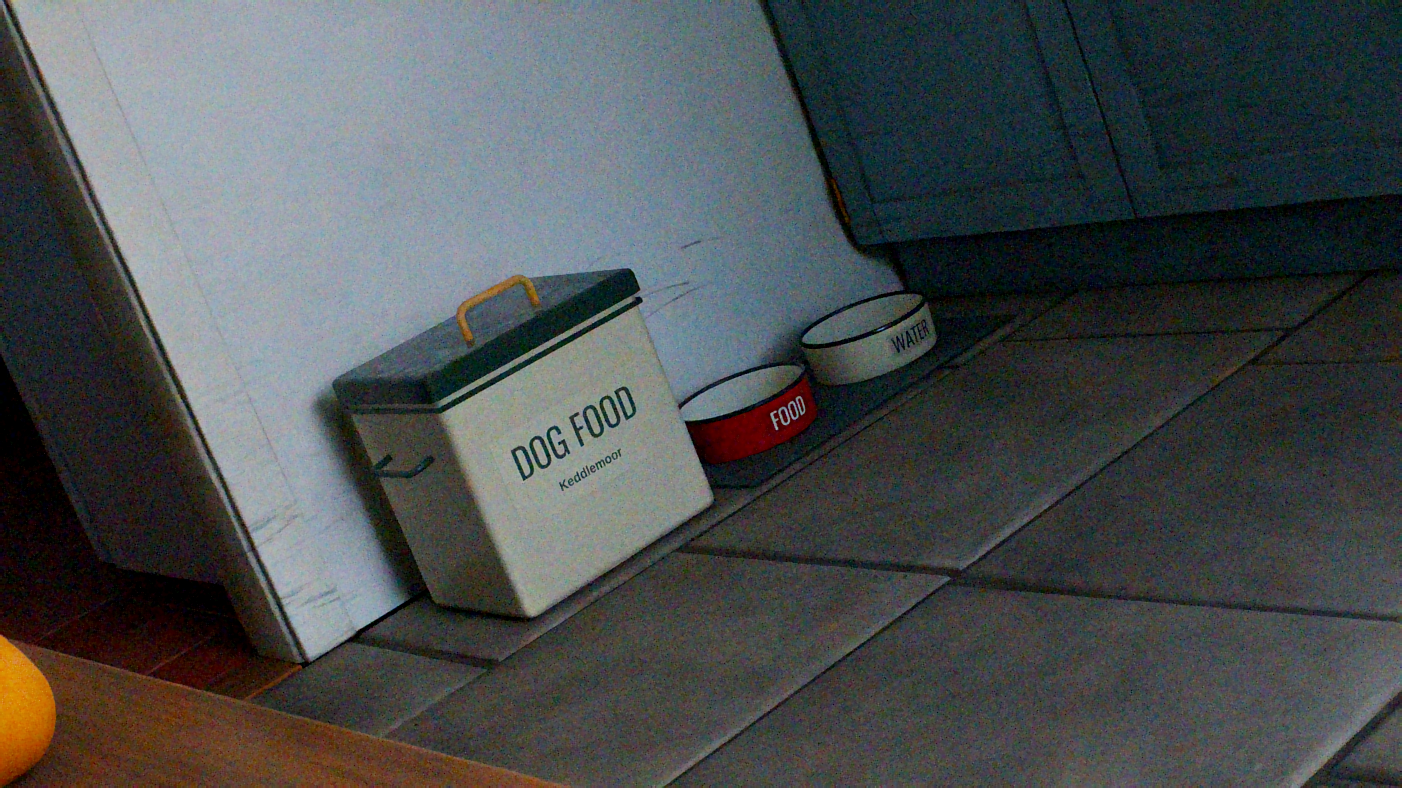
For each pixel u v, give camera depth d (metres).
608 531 2.232
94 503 2.834
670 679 1.905
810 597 1.970
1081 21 2.328
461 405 2.126
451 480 2.161
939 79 2.543
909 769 1.568
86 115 2.168
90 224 2.209
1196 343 2.249
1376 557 1.616
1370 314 2.136
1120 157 2.376
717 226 2.675
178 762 0.736
